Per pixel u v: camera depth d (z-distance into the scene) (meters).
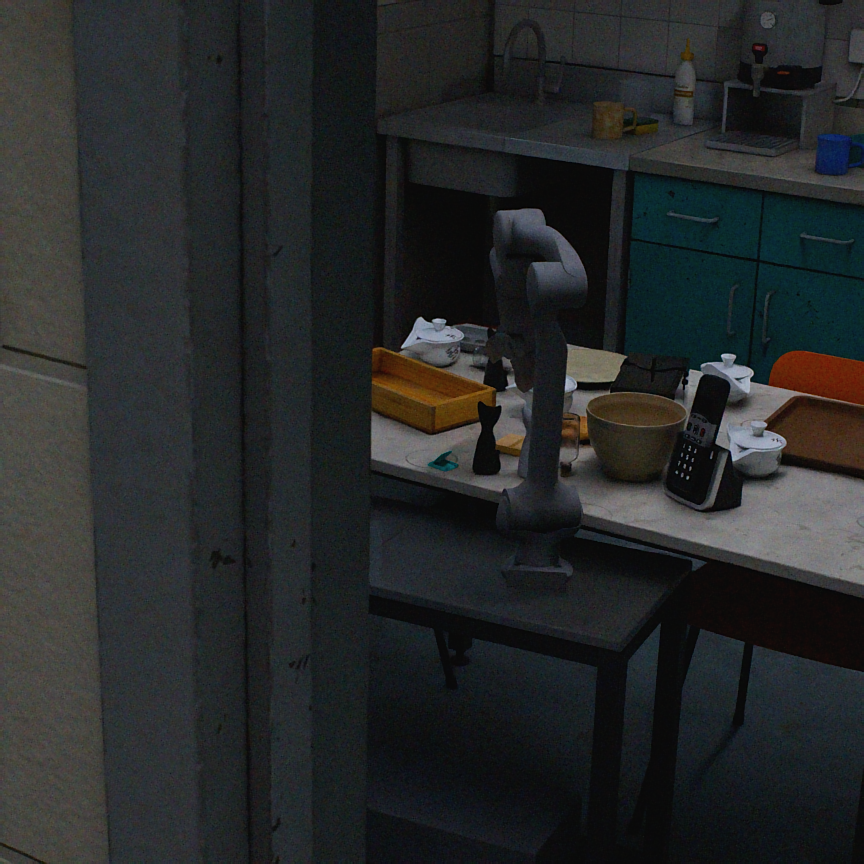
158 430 0.640
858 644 2.981
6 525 0.708
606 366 3.419
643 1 5.045
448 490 2.882
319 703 0.739
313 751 0.743
